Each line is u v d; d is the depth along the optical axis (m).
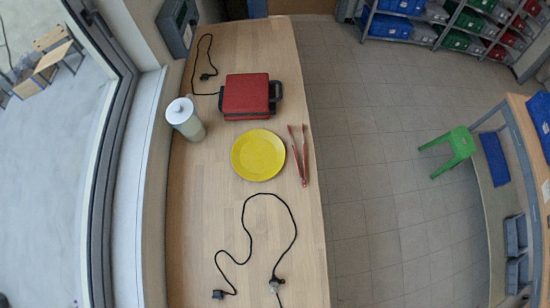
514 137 1.023
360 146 1.870
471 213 1.549
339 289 1.411
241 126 0.957
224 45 1.172
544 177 0.756
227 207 0.820
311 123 1.970
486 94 2.129
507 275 1.020
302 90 1.026
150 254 0.648
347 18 2.499
